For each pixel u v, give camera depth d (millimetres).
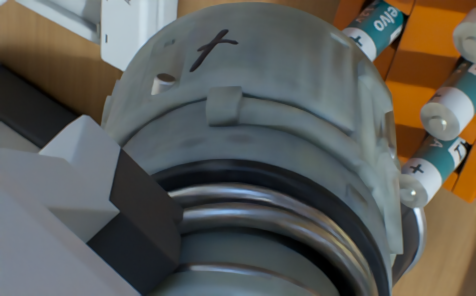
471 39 402
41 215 89
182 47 176
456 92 431
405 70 464
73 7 568
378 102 179
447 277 552
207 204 145
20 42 633
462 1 433
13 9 621
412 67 461
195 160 152
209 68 167
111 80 609
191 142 155
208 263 135
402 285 572
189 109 163
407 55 460
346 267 149
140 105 167
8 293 77
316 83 168
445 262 548
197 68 168
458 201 523
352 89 173
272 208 146
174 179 151
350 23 448
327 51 177
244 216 145
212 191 148
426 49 453
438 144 465
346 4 463
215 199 148
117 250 128
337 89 170
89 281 87
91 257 91
